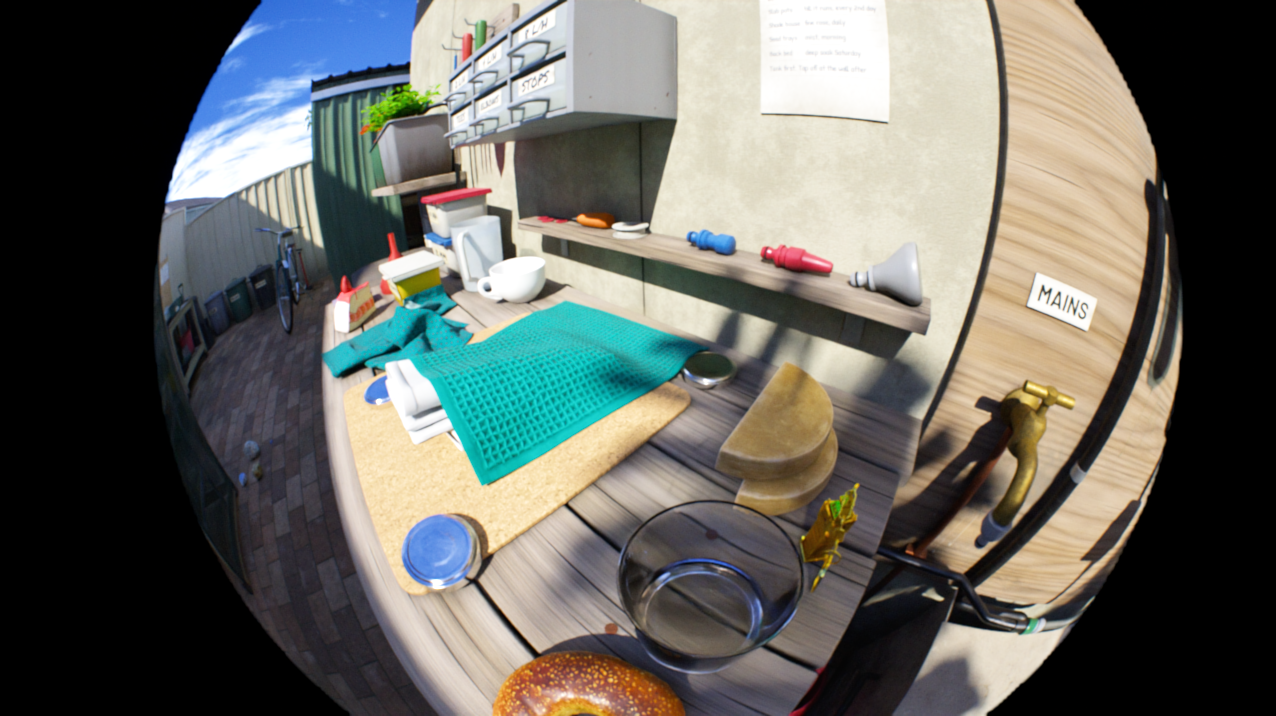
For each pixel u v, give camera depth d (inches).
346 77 61.99
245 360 59.80
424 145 32.42
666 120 17.60
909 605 16.55
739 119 15.04
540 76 12.98
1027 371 9.21
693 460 11.82
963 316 11.41
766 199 15.80
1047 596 6.69
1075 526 6.54
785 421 10.44
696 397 15.04
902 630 14.74
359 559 6.27
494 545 8.01
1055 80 4.60
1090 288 6.34
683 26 14.53
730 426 13.36
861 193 12.83
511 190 30.88
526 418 11.78
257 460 31.44
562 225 23.69
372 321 21.35
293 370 60.94
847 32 10.10
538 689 3.97
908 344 13.50
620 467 11.49
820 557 7.84
